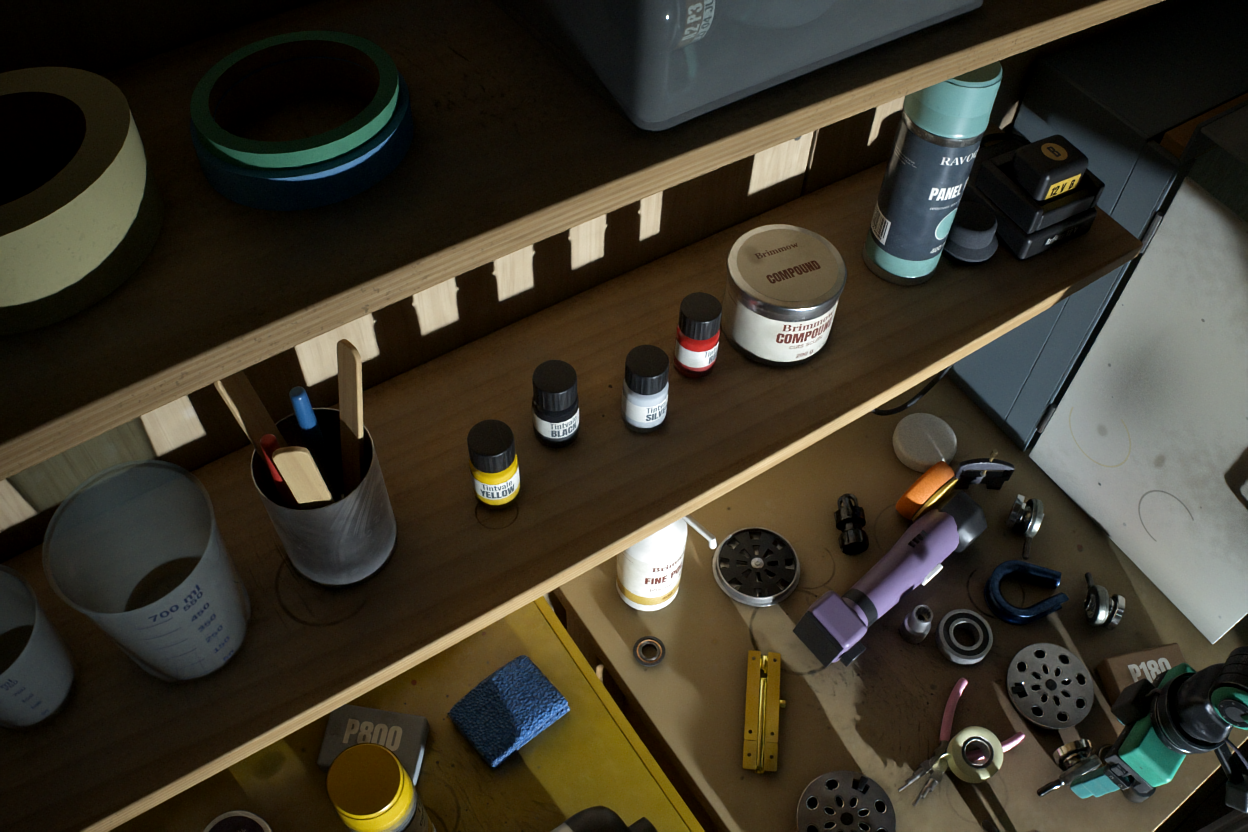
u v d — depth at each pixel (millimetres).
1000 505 1229
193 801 959
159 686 616
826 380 798
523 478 728
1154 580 1164
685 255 872
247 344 382
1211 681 798
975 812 1000
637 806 990
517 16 518
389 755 802
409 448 737
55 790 569
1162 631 1134
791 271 769
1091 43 1021
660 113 473
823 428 772
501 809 980
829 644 1051
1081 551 1195
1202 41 1047
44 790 569
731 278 765
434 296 745
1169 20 1068
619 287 845
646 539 1017
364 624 652
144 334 376
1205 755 1044
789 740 1039
